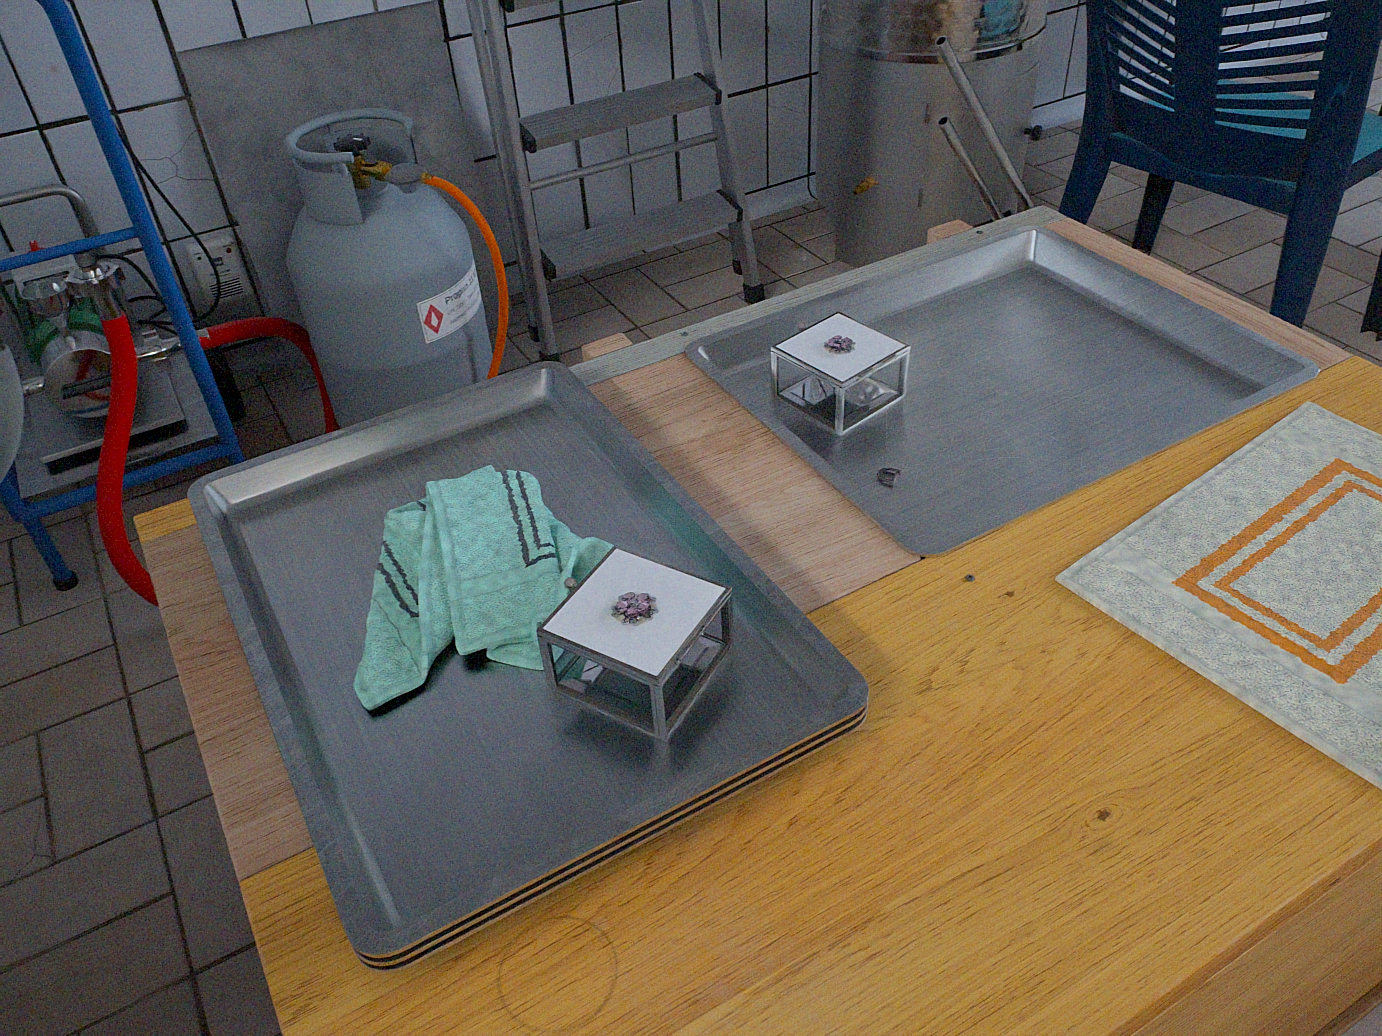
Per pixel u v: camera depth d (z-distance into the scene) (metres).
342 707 0.788
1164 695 0.783
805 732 0.714
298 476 0.991
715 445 1.040
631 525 0.926
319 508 0.966
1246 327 1.150
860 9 2.151
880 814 0.720
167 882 1.366
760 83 2.564
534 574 0.845
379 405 1.844
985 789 0.730
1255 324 1.154
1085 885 0.673
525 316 2.405
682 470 1.013
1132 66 1.835
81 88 1.316
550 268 2.086
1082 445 1.063
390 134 1.779
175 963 1.283
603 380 1.139
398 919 0.657
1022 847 0.695
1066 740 0.757
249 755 0.784
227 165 2.023
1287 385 1.059
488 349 1.943
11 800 1.475
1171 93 1.802
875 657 0.825
